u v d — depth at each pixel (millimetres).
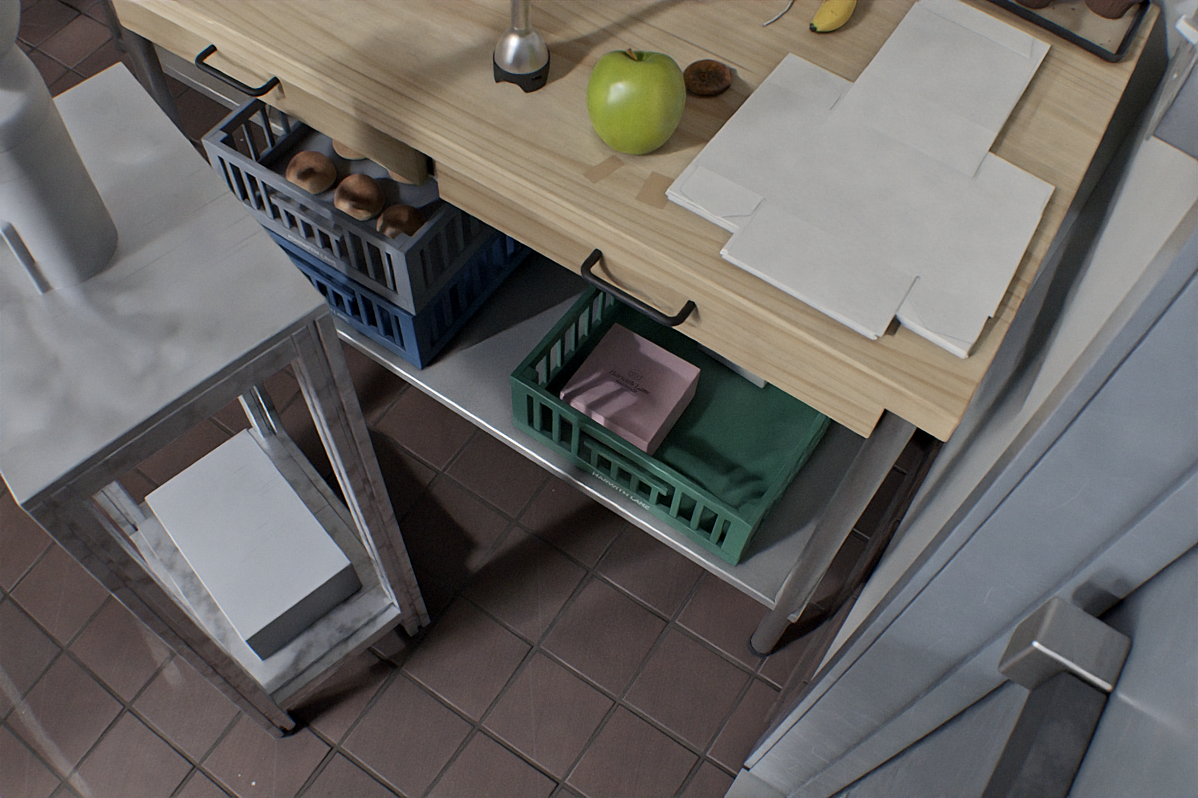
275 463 1609
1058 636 583
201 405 842
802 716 1222
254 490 1474
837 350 863
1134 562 610
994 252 909
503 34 974
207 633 1143
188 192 921
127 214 905
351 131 1134
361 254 1533
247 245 891
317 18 1055
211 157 1485
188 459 1770
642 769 1538
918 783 917
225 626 1467
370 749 1533
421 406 1848
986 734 793
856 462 1067
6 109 700
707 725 1578
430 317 1545
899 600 868
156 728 1526
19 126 710
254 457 1501
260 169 1427
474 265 1582
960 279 891
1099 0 1105
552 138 974
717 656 1638
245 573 1407
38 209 775
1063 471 612
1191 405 510
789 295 890
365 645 1498
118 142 952
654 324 1673
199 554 1418
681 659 1633
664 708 1590
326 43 1034
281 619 1392
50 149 751
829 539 1205
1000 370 1363
